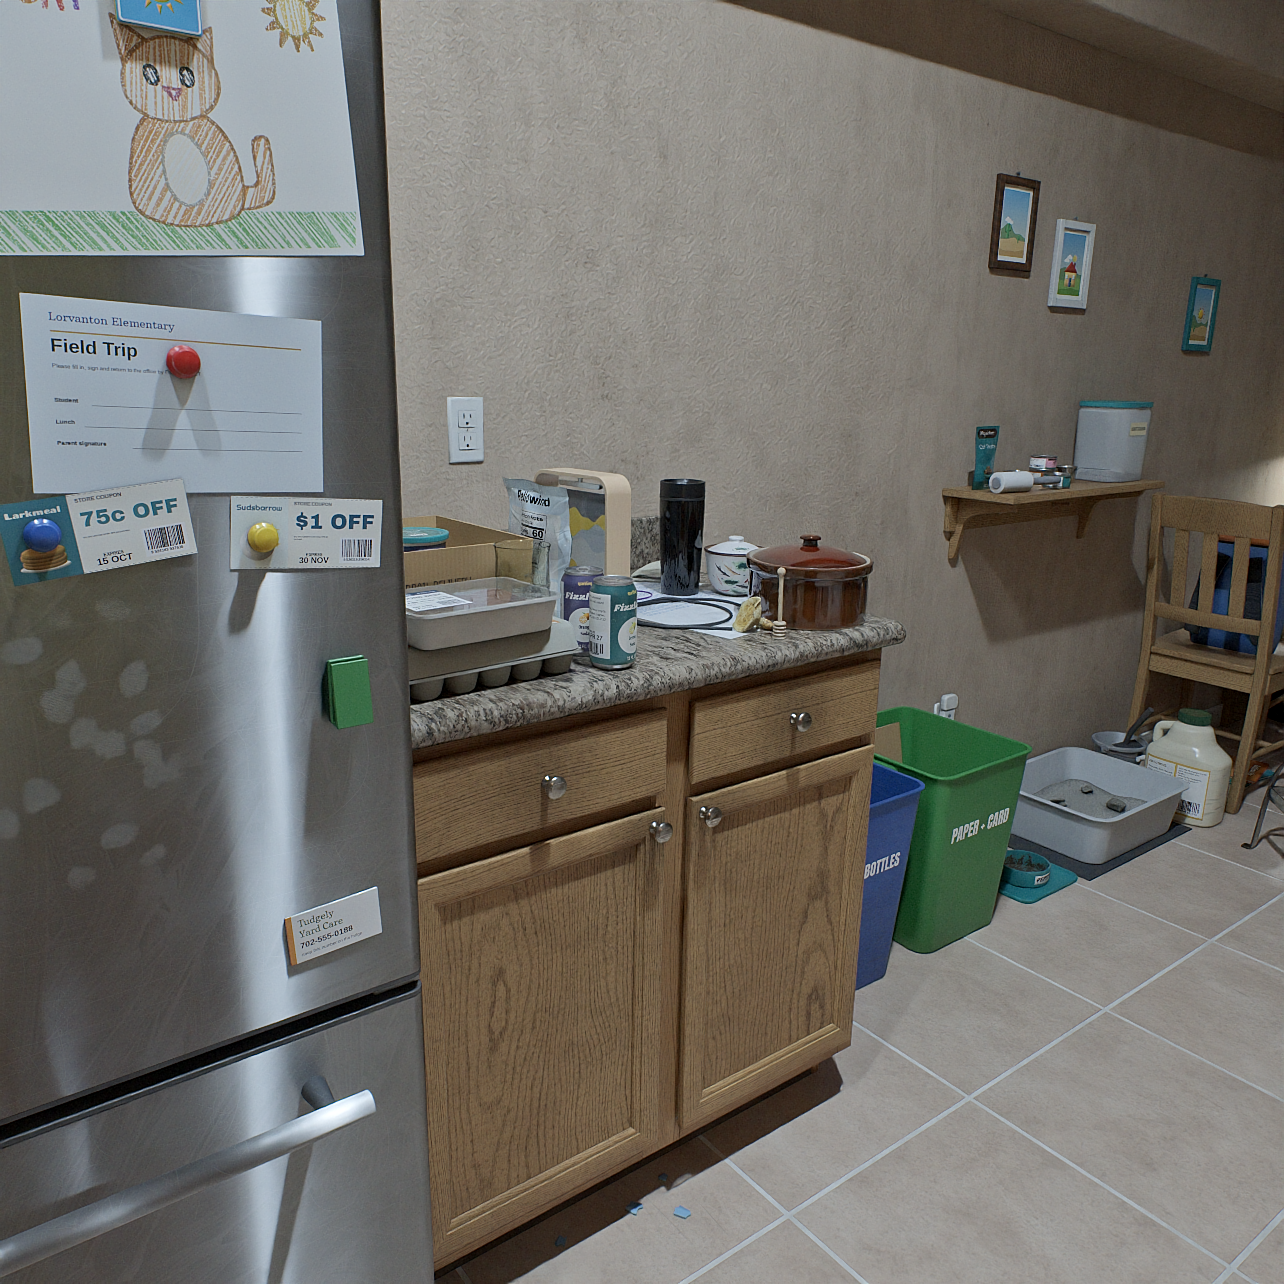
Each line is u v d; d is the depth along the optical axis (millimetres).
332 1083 1028
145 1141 925
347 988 1016
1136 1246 1637
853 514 2546
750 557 1714
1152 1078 2027
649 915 1525
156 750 858
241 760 903
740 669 1510
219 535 852
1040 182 2683
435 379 1818
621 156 1946
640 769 1453
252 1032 965
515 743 1318
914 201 2441
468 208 1788
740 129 2097
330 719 945
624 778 1438
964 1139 1858
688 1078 1655
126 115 750
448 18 1699
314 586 909
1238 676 3225
